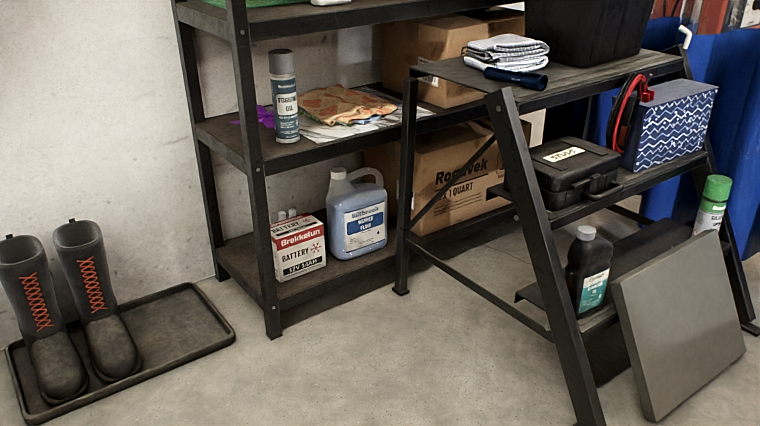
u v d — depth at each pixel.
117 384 1.609
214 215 1.967
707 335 1.626
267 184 2.100
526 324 1.552
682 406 1.561
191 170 1.916
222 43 1.822
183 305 1.952
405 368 1.693
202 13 1.515
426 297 1.988
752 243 1.996
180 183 1.911
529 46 1.586
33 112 1.594
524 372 1.675
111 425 1.521
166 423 1.525
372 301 1.971
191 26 1.750
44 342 1.618
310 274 1.876
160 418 1.540
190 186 1.934
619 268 1.671
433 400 1.586
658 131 1.602
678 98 1.594
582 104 2.507
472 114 1.947
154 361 1.720
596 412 1.435
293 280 1.848
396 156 2.052
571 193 1.442
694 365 1.588
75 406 1.560
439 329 1.842
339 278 1.874
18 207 1.659
